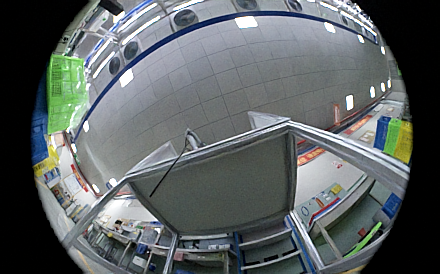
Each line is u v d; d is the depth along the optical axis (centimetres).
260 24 188.7
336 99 249.3
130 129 284.2
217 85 252.4
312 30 171.9
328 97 250.0
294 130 46.9
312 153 252.5
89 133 283.2
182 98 261.2
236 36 206.8
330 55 196.1
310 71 228.1
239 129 288.5
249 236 134.8
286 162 62.6
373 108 203.7
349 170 131.6
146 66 225.3
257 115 107.8
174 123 281.8
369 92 210.7
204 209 75.9
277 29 190.4
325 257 45.3
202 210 76.4
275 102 264.6
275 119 67.1
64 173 214.6
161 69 232.5
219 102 266.2
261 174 65.0
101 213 243.3
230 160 61.4
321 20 84.6
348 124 248.9
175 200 73.1
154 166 63.1
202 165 62.4
